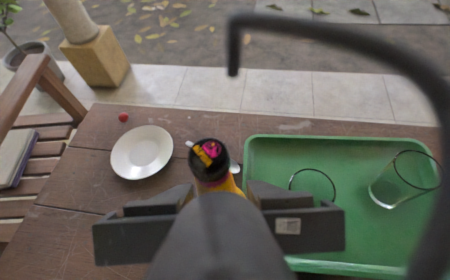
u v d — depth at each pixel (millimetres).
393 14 1675
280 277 63
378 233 386
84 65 1368
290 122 527
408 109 1219
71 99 749
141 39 1778
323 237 138
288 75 1430
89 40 1276
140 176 467
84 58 1321
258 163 474
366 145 469
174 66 1568
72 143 547
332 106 1272
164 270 65
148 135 528
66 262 406
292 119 531
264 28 63
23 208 642
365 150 470
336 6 1792
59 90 700
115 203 457
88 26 1249
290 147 488
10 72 1687
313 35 58
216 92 1404
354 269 353
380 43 52
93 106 608
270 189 193
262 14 62
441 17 1610
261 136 486
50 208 463
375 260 366
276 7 1849
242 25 65
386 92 1293
